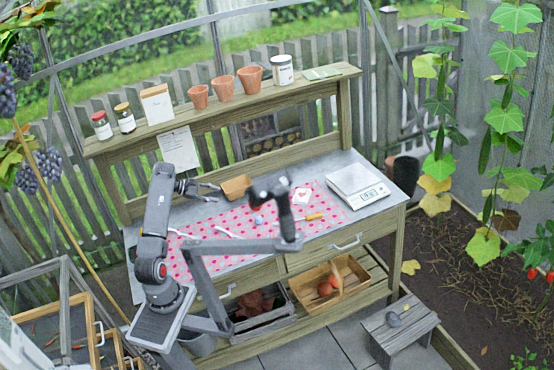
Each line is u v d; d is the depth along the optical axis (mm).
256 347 1819
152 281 1029
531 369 1547
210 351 1774
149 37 1357
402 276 2223
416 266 2266
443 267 2248
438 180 2059
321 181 1835
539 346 1719
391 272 1991
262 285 1561
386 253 2383
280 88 1599
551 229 1455
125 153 1510
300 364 1953
